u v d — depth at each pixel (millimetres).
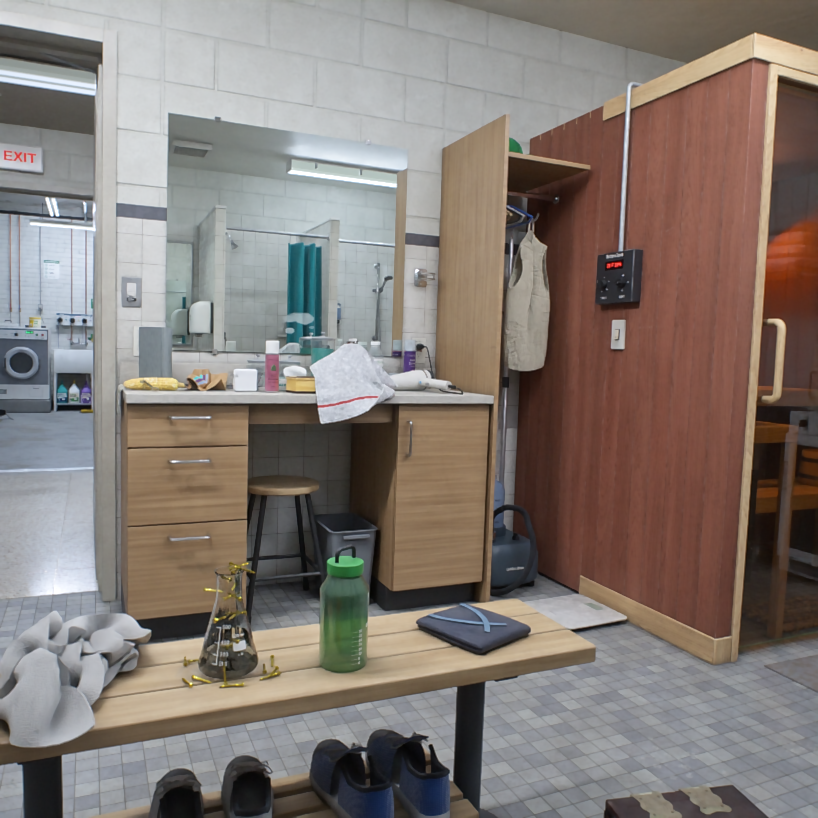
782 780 1749
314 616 2749
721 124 2383
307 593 3007
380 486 2874
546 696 2158
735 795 1237
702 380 2465
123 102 2713
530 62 3405
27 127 5267
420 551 2793
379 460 2883
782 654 2518
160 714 1104
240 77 2877
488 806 1619
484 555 2917
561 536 3209
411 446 2696
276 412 2566
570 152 3140
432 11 3182
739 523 2408
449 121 3262
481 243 2934
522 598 3030
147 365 2693
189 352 2890
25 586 2967
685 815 1178
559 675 2304
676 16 3269
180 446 2397
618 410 2861
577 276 3099
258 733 1897
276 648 1369
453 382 3163
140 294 2792
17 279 10647
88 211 10290
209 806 1368
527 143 3437
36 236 10703
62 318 10842
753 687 2255
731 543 2406
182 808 1329
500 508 3130
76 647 1165
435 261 3292
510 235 3439
